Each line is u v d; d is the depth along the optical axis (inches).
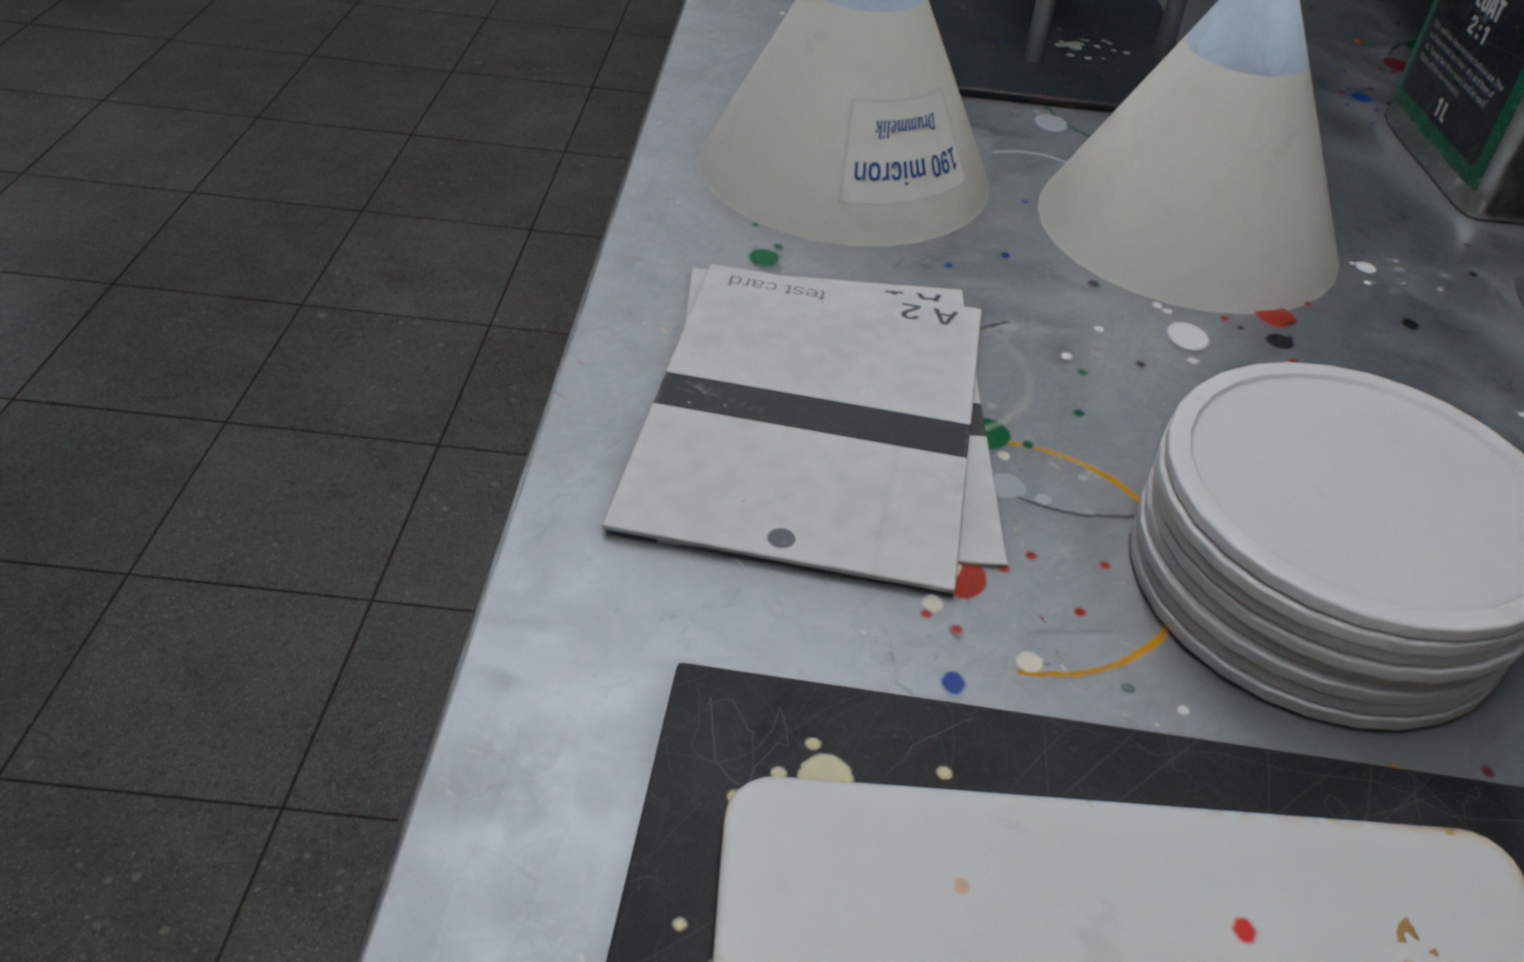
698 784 11.92
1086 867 11.21
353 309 77.88
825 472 15.45
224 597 59.59
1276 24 18.33
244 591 59.98
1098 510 15.64
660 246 19.36
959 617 14.06
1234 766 12.65
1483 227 22.30
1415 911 11.17
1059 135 23.56
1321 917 11.04
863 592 14.22
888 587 14.31
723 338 17.38
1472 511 13.59
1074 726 12.85
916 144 19.77
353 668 57.14
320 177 89.45
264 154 91.18
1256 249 19.17
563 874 11.26
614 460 15.53
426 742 54.50
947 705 12.90
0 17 104.18
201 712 54.62
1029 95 24.38
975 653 13.68
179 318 75.60
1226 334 18.93
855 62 19.21
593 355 17.11
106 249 80.35
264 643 57.75
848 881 10.89
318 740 54.09
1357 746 13.18
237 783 52.16
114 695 54.88
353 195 88.01
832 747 12.38
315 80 100.74
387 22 110.33
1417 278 20.72
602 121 99.84
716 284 18.39
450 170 91.86
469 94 101.30
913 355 17.49
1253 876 11.29
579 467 15.38
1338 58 27.75
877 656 13.52
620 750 12.32
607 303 18.08
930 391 16.89
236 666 56.63
